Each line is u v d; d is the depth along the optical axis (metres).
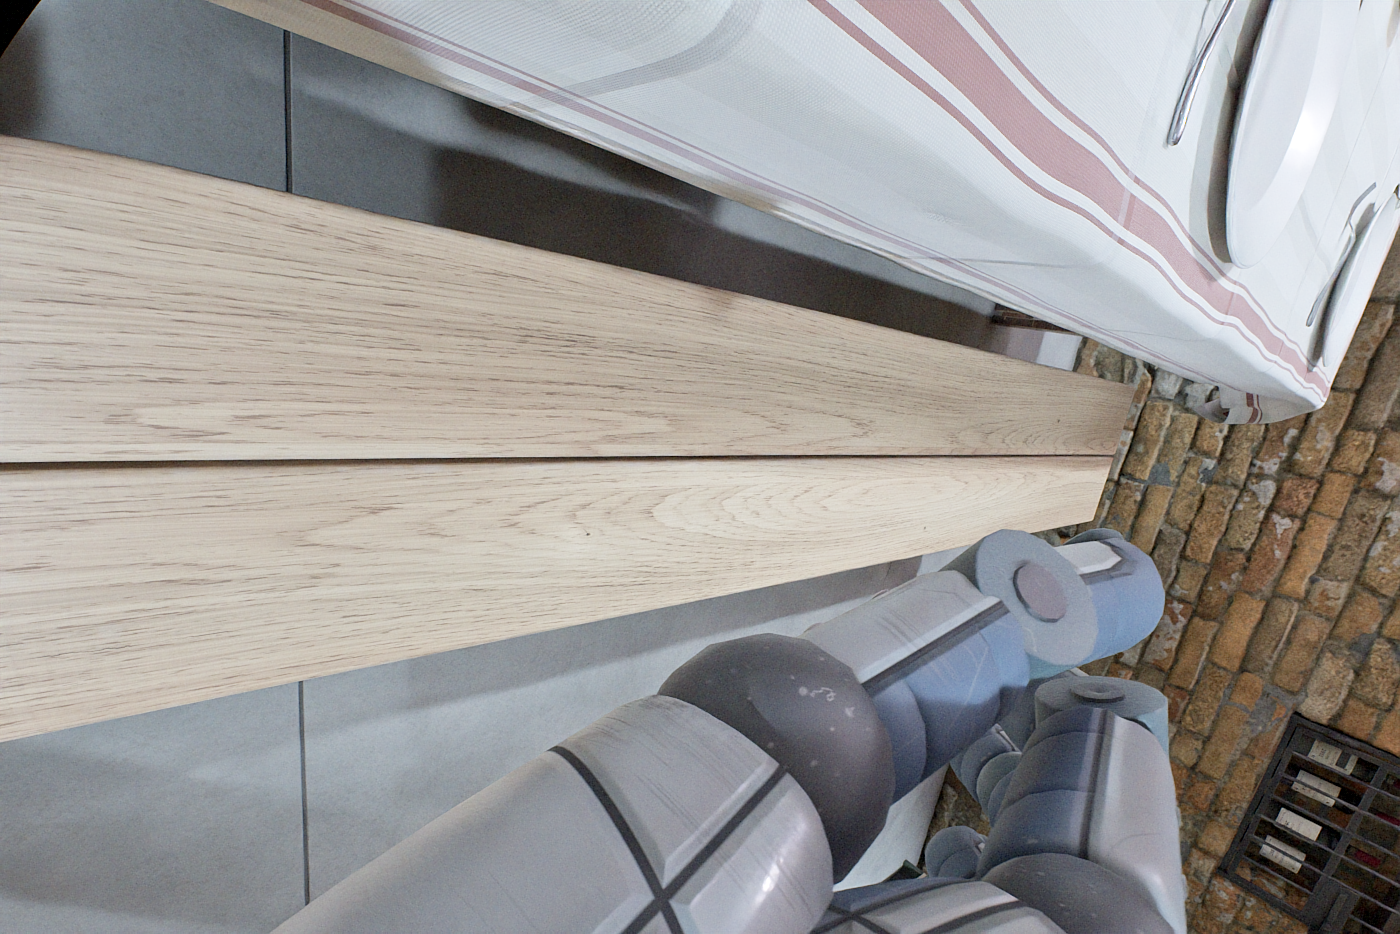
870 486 0.854
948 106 0.264
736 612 1.451
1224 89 0.465
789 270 1.224
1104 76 0.345
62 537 0.346
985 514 1.120
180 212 0.336
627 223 0.974
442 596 0.504
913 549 0.988
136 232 0.327
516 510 0.523
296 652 0.445
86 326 0.326
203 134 0.639
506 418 0.492
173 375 0.355
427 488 0.469
